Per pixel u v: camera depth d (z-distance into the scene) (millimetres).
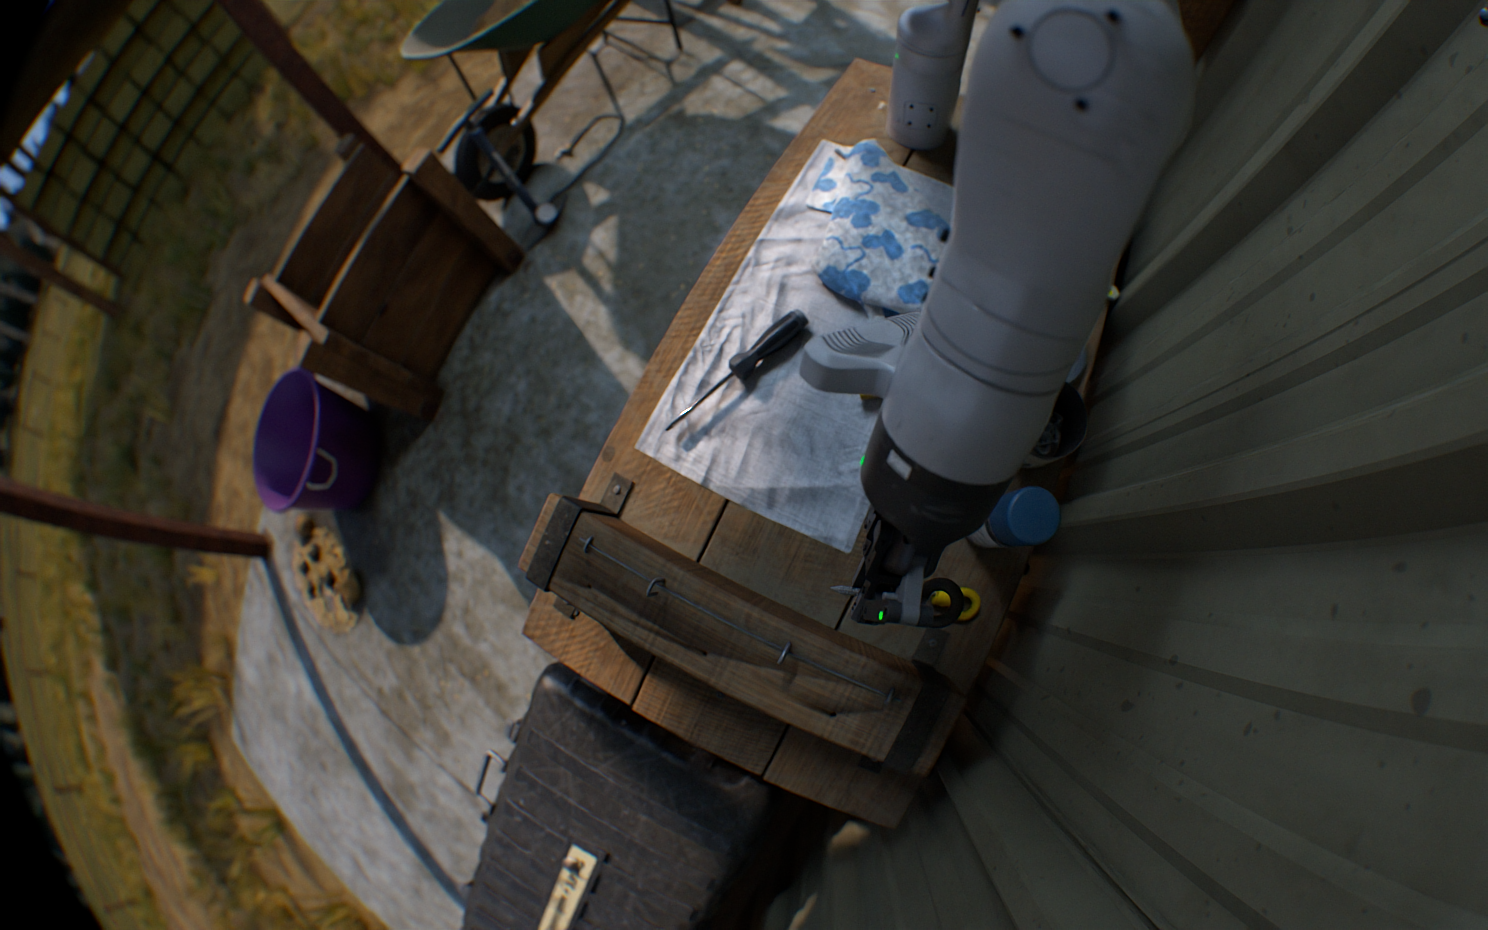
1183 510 302
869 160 617
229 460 1403
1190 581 297
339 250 1204
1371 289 186
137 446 1405
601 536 455
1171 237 545
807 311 604
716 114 1740
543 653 1284
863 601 327
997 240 159
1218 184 434
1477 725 53
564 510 457
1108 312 626
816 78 1788
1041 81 114
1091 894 196
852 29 1880
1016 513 402
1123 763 257
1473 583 83
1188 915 131
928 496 228
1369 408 178
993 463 211
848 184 612
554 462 1420
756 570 536
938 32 466
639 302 1542
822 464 562
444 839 1084
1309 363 237
